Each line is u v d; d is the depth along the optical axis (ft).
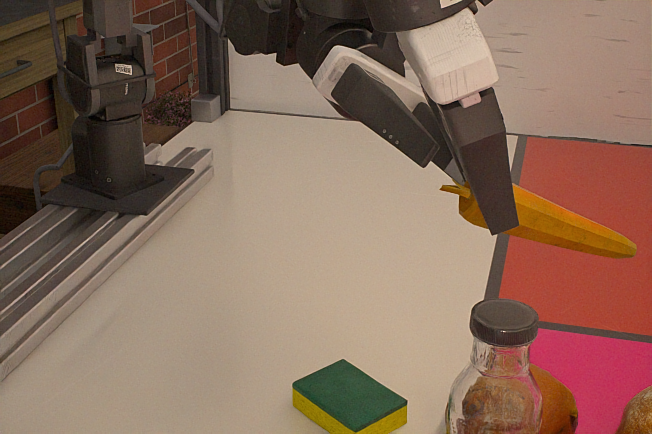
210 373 2.578
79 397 2.466
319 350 2.693
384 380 2.550
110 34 3.184
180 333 2.778
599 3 4.230
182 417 2.387
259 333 2.781
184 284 3.071
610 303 2.959
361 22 2.283
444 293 3.020
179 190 3.624
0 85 5.756
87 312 2.893
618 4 4.203
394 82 2.068
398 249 3.327
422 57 1.460
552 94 4.443
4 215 7.783
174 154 4.259
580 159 4.219
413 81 4.607
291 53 2.414
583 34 4.304
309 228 3.495
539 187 3.894
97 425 2.352
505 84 4.486
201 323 2.834
